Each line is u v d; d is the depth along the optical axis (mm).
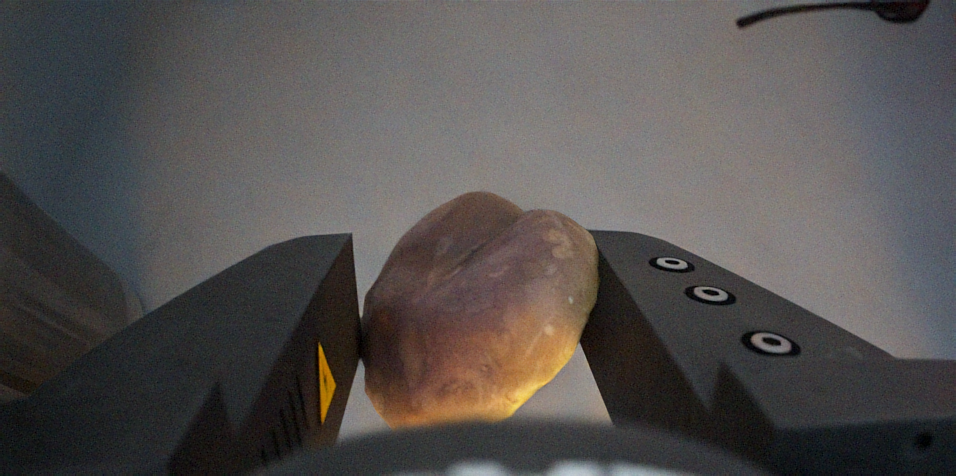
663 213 289
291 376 67
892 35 373
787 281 303
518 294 98
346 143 248
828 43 349
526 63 282
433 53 268
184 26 229
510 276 99
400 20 266
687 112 305
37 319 123
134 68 217
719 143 307
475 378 98
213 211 224
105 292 162
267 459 57
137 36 219
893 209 336
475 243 112
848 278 316
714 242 294
